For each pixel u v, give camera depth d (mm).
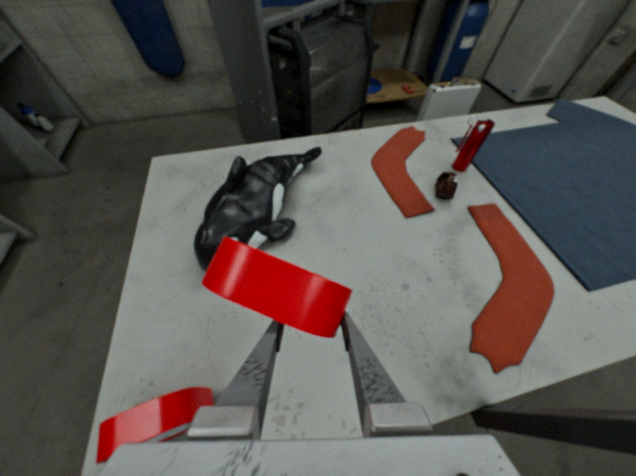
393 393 111
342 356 411
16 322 1163
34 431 937
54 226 1484
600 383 1054
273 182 543
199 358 406
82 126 2048
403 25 2062
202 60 1922
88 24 1618
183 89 2050
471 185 649
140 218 571
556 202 612
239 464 76
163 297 464
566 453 922
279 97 1303
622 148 743
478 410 373
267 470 75
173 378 389
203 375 392
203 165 679
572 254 525
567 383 1052
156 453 79
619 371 1081
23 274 1303
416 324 442
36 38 1612
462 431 955
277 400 375
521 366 406
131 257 512
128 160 1838
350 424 359
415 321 445
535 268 505
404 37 2138
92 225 1492
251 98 1192
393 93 2031
